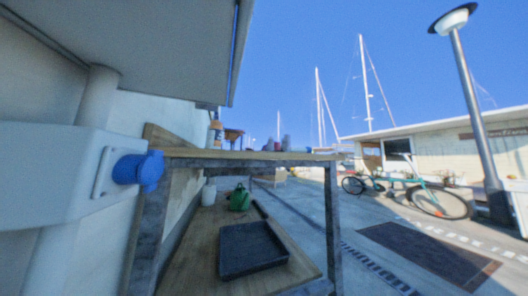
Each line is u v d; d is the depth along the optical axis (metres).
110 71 0.167
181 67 0.164
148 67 0.165
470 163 3.049
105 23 0.112
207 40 0.126
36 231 0.143
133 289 0.279
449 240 1.000
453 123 2.982
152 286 0.306
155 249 0.303
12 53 0.115
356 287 0.611
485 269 0.729
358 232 1.083
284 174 2.897
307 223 1.223
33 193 0.105
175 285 0.432
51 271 0.127
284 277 0.470
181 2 0.096
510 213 1.236
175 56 0.147
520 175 2.530
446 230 1.149
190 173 0.867
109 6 0.099
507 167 2.652
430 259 0.797
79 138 0.119
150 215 0.308
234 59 0.150
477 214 1.443
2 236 0.120
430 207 1.607
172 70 0.170
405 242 0.960
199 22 0.109
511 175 2.485
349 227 1.166
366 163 5.806
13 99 0.118
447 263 0.768
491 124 2.853
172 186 0.551
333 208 0.505
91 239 0.208
